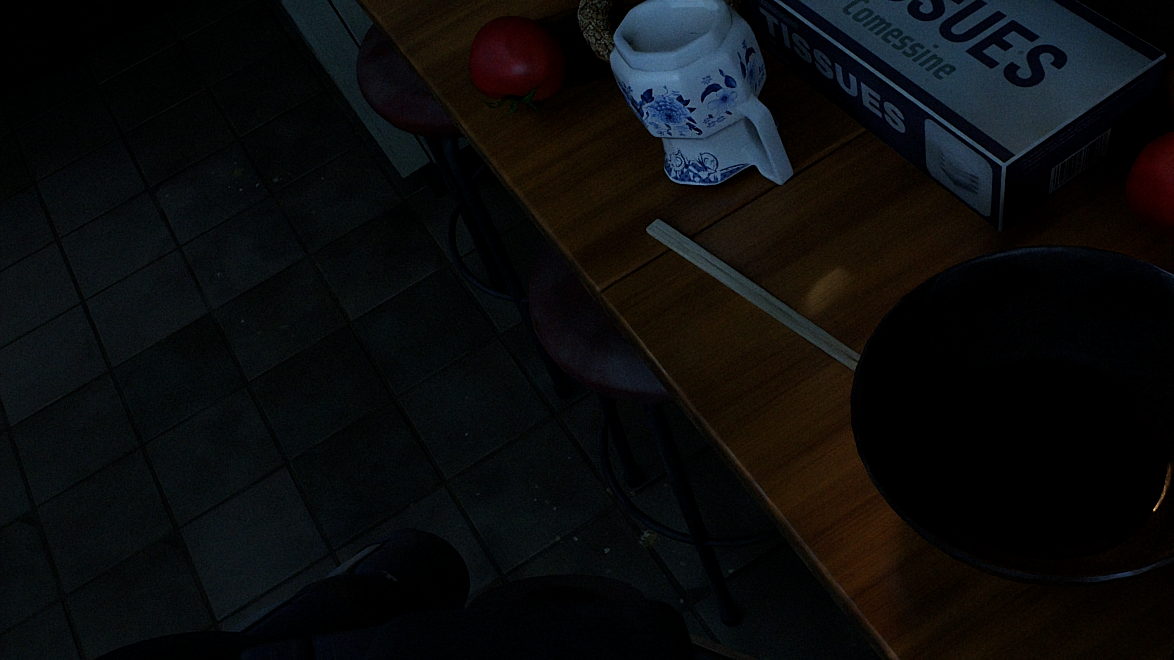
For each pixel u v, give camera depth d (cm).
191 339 194.7
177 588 169.2
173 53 237.8
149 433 185.7
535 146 72.8
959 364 55.3
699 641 9.8
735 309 63.1
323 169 210.3
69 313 203.9
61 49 240.3
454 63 78.6
